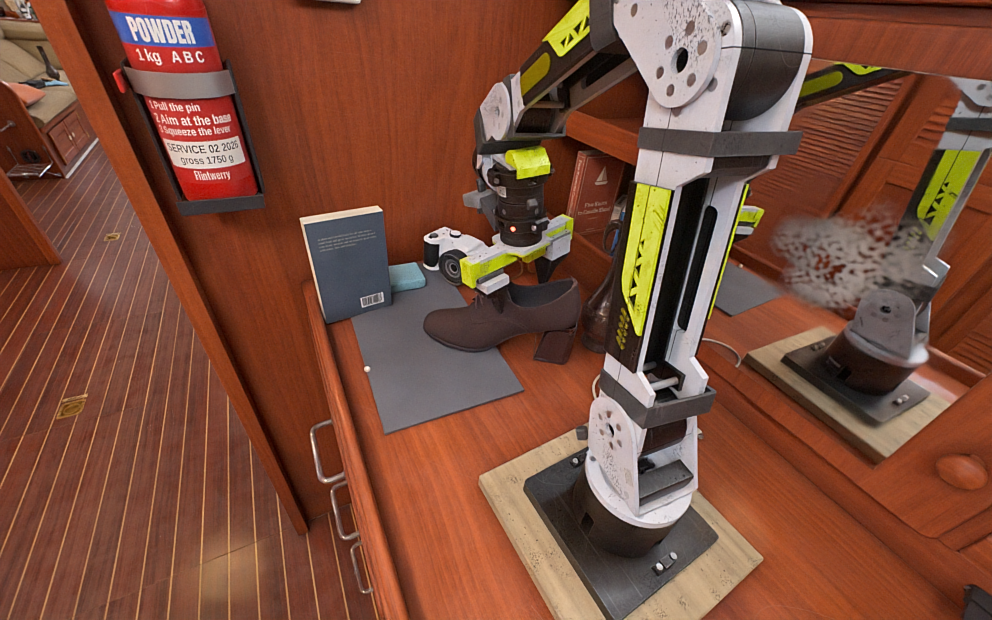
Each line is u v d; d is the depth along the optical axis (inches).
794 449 19.55
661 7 8.45
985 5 11.24
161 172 21.40
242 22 19.54
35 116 103.88
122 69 16.82
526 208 18.46
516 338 25.59
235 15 19.29
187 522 44.24
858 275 14.92
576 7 10.88
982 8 11.56
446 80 25.43
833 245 15.39
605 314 23.03
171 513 44.84
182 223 23.19
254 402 32.74
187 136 18.10
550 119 17.20
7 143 103.53
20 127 102.99
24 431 51.09
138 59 16.29
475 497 17.03
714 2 7.58
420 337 24.59
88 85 17.46
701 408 12.24
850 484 17.70
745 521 17.23
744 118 9.19
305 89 22.26
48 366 59.63
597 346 24.94
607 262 28.32
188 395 57.68
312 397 35.32
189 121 17.79
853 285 15.13
